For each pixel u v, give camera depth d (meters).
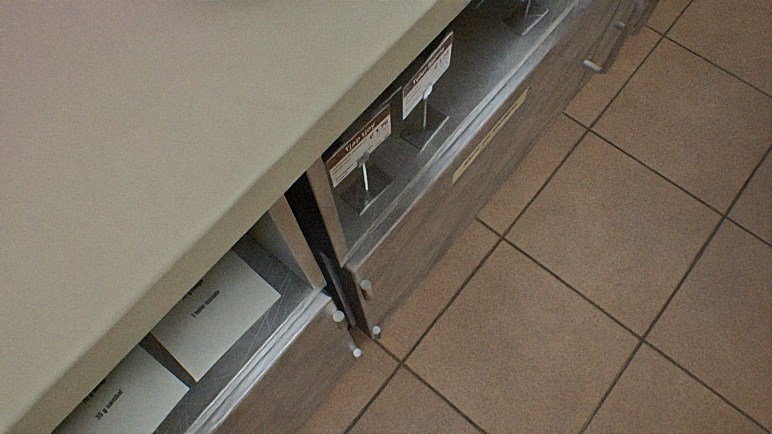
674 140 1.193
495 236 1.124
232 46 0.301
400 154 0.590
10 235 0.264
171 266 0.259
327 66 0.295
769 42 1.280
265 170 0.275
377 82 0.315
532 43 0.638
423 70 0.497
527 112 0.794
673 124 1.207
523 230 1.127
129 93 0.292
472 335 1.053
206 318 0.529
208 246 0.275
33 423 0.246
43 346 0.245
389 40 0.301
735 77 1.250
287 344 0.544
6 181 0.275
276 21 0.307
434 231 0.782
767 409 0.993
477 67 0.628
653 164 1.174
